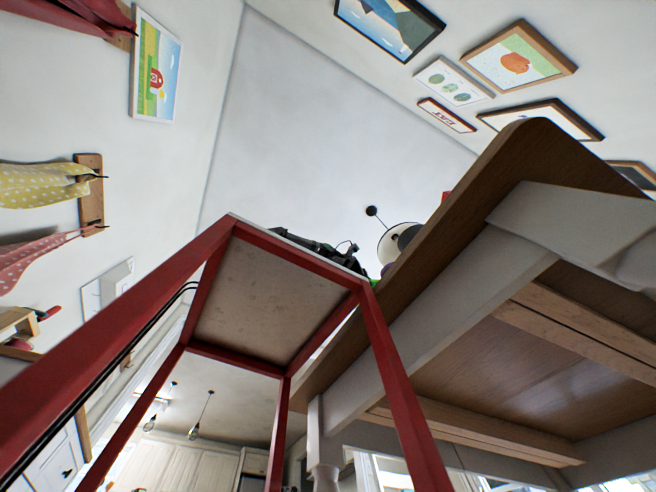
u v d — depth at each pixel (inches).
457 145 69.54
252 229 13.96
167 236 64.98
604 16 19.87
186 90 46.21
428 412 21.35
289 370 21.34
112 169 36.51
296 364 20.75
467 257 13.01
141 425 179.88
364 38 42.02
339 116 65.75
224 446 193.99
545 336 14.22
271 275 16.39
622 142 33.37
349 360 19.68
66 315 39.99
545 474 28.59
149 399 15.26
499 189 11.59
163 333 90.53
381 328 12.07
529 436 25.11
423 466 6.87
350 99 63.54
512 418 25.26
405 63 41.50
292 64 59.57
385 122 66.45
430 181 75.45
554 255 9.41
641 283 7.23
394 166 73.01
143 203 47.95
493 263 11.40
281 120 66.44
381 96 63.09
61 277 35.64
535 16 22.83
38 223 28.84
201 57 46.47
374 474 40.41
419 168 73.27
